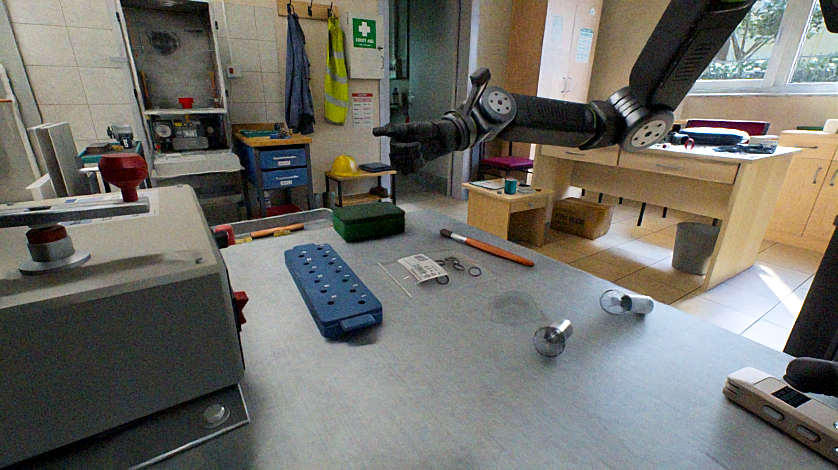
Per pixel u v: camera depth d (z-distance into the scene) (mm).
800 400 221
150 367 212
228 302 227
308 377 264
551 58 3425
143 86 2118
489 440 215
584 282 397
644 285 2147
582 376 264
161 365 215
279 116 2708
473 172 3827
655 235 2915
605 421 228
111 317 194
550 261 448
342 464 201
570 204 2922
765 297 2016
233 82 2490
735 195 1883
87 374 196
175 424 221
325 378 263
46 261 209
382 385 256
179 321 213
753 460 203
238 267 434
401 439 216
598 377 263
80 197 364
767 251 2610
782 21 2824
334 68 2750
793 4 2761
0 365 176
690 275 2265
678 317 334
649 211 3520
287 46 2509
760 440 215
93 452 204
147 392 215
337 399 245
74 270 210
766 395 226
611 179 2896
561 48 3455
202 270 214
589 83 4063
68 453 204
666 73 566
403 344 299
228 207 2705
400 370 270
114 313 195
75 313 185
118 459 200
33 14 1923
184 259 224
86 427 203
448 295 372
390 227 532
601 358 282
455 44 3528
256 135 2313
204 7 2034
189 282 210
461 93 3604
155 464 202
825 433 202
